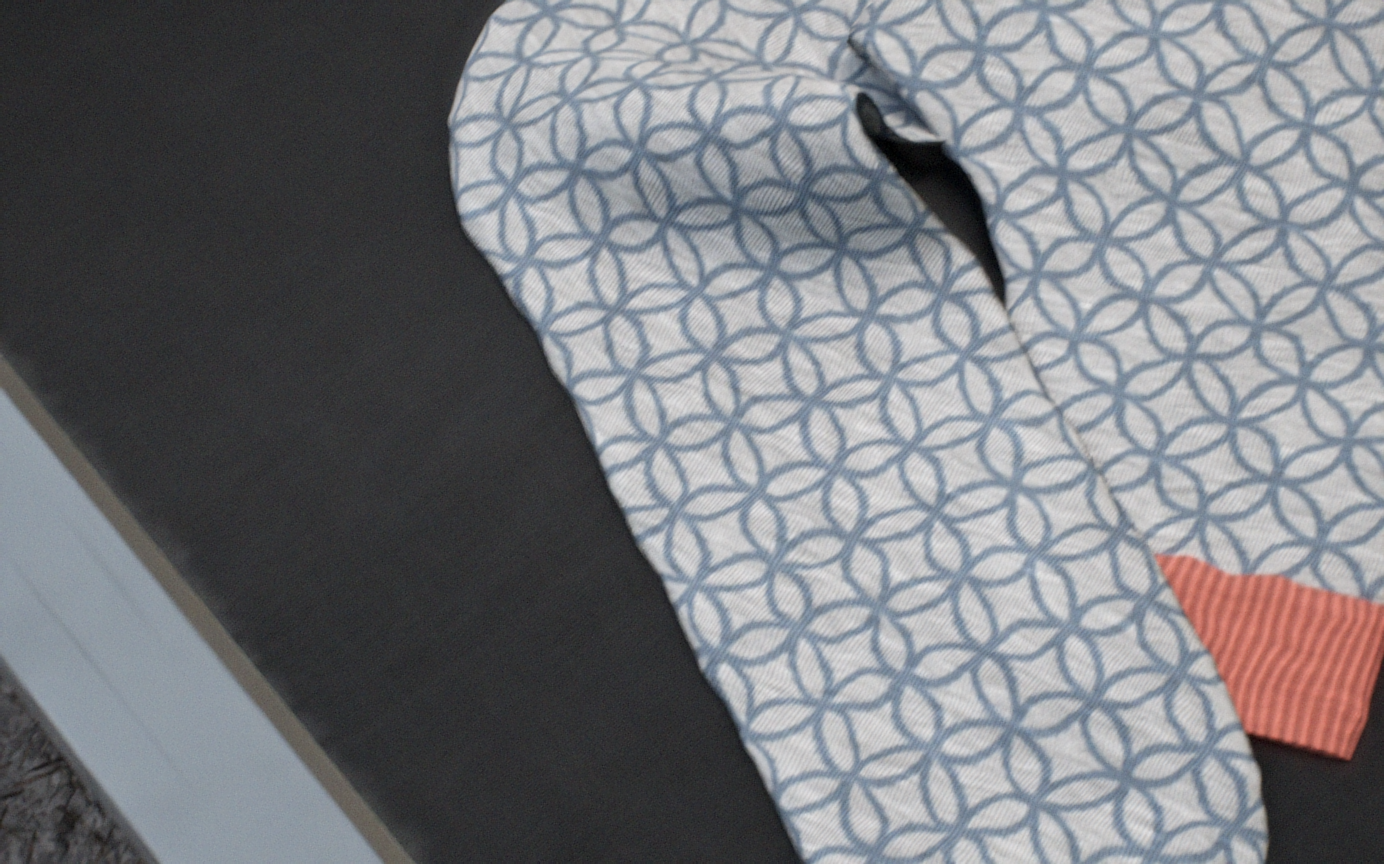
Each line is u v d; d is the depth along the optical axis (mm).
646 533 587
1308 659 565
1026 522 579
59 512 1277
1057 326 599
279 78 642
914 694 567
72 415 611
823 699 569
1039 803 557
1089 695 563
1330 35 614
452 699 578
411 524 595
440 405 605
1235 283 600
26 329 621
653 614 582
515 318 612
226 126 638
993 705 565
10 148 640
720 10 637
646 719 573
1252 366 592
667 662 578
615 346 605
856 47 624
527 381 606
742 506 588
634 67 616
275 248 624
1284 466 582
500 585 587
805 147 593
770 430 594
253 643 586
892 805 559
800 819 560
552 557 589
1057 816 556
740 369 600
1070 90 611
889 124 614
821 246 605
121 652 1247
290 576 592
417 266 619
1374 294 596
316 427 606
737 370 600
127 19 651
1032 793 558
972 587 574
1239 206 606
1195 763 557
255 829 1209
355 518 596
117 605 1256
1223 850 551
